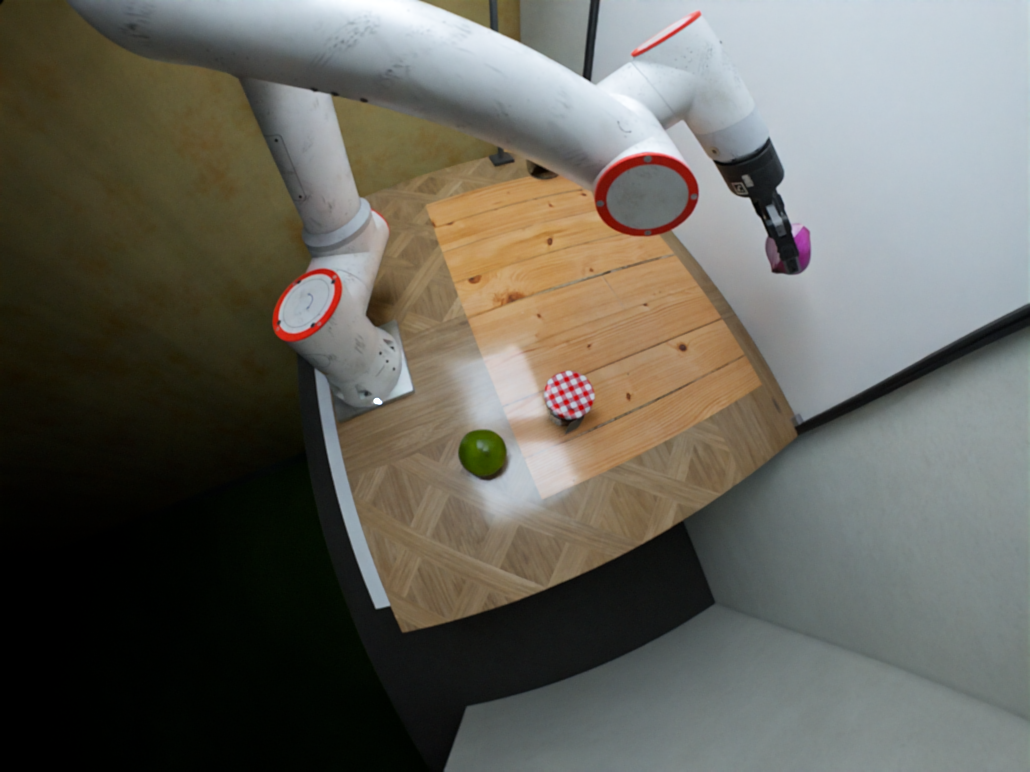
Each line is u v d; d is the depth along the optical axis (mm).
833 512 499
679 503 495
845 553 462
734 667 648
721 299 652
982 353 182
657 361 587
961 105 112
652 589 1191
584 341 600
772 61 264
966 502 214
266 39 79
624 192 205
